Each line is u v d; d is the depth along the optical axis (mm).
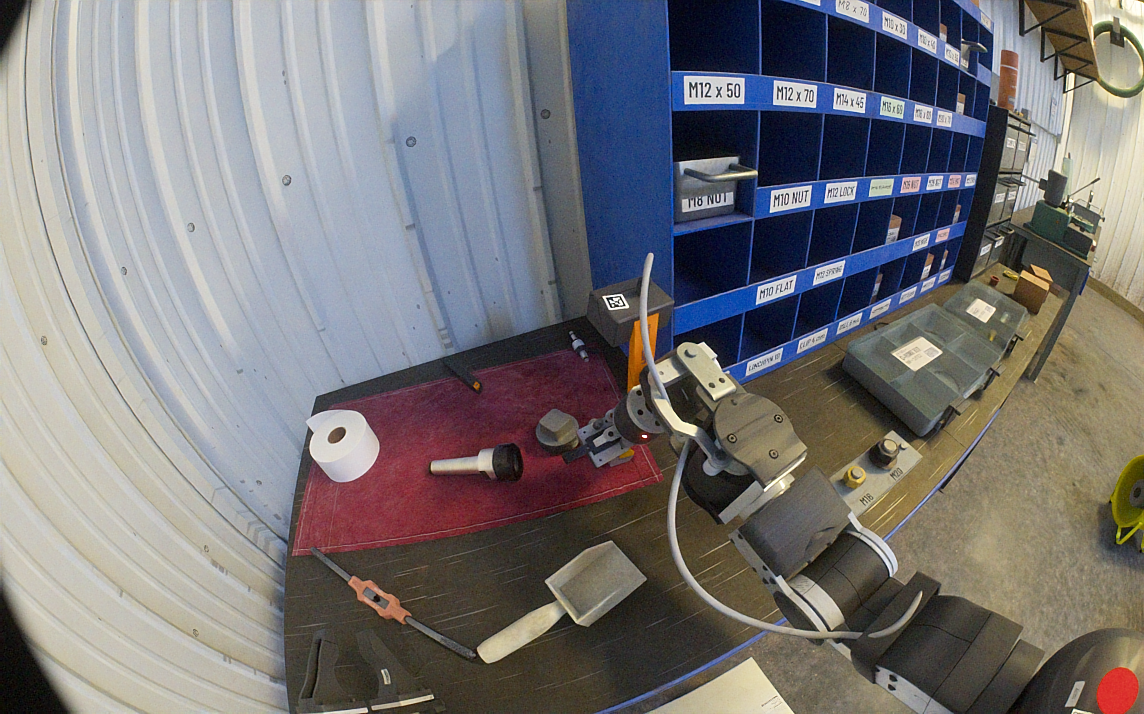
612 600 318
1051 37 1198
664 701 805
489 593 344
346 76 422
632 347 360
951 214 713
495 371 656
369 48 407
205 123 320
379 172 526
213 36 254
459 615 318
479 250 673
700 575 361
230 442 566
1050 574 767
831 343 675
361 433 470
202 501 503
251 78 331
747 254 478
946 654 118
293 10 317
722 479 280
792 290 545
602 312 344
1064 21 867
